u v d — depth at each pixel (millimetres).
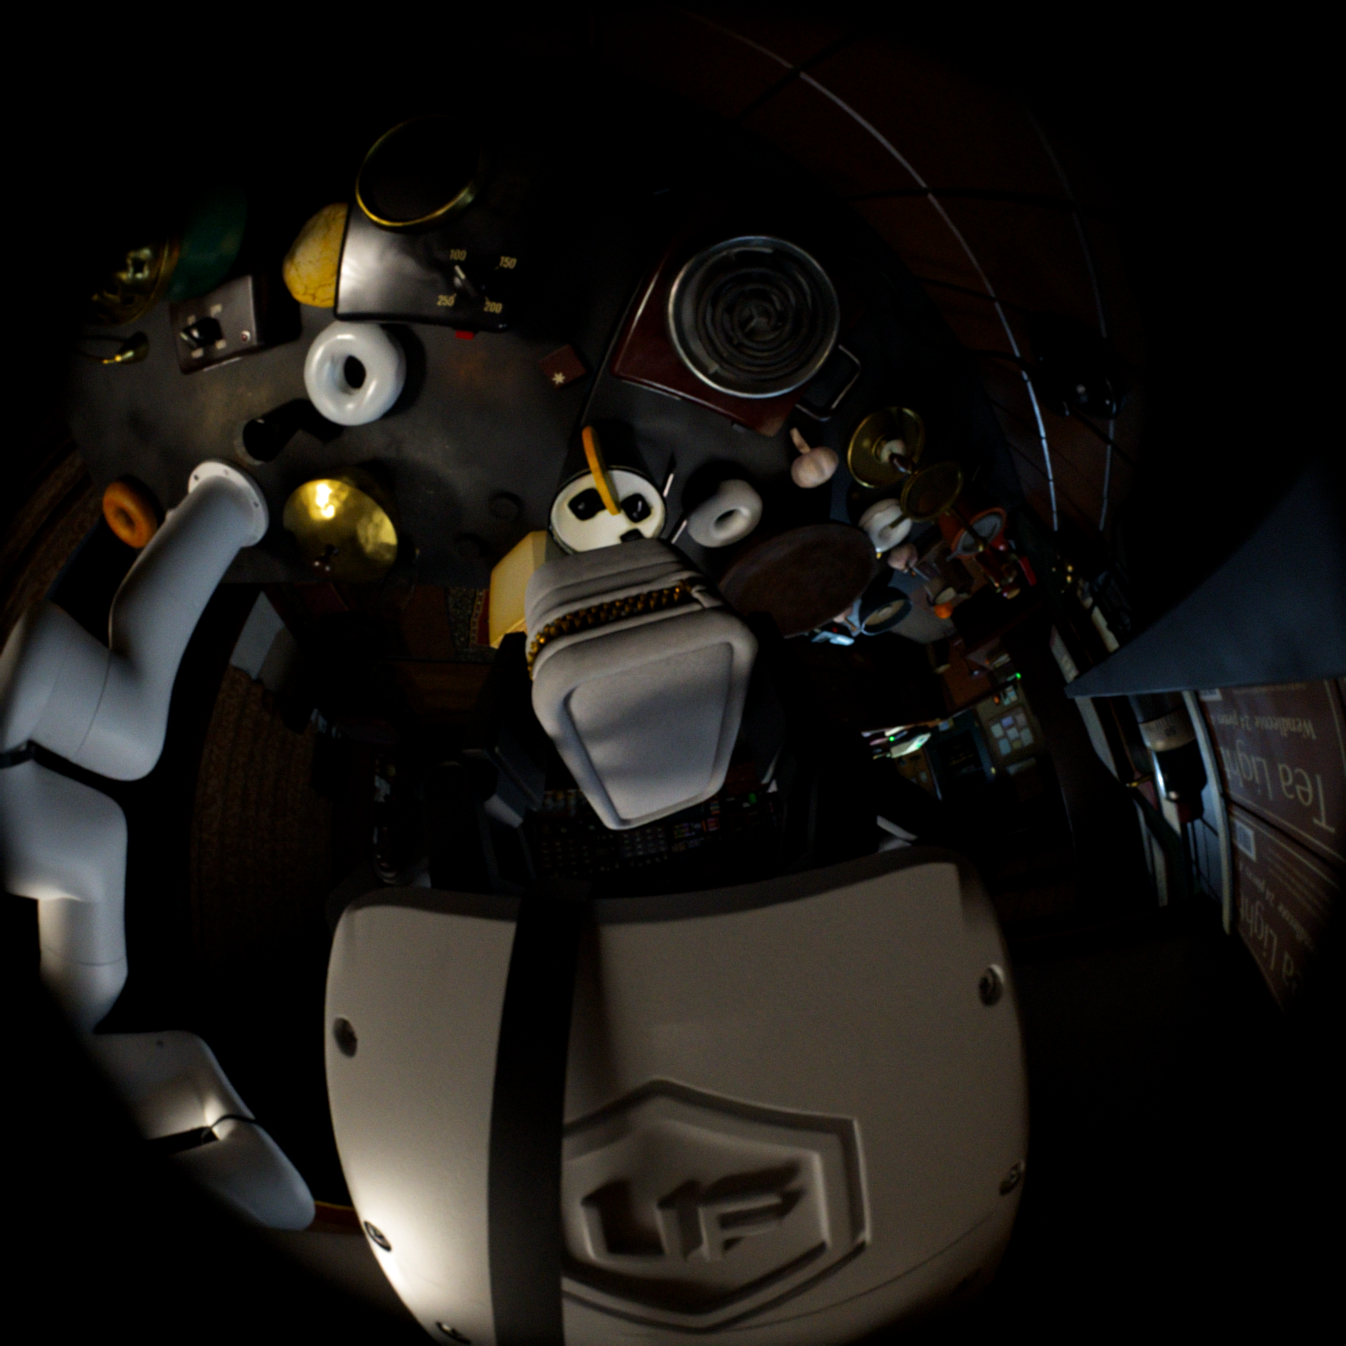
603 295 138
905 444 282
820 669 2230
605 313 153
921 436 267
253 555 185
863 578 434
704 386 191
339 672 1111
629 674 67
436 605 1457
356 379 120
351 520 175
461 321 99
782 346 159
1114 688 68
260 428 82
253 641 761
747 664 78
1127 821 426
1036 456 202
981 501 280
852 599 474
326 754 1331
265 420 75
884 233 72
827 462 268
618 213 78
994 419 227
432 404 175
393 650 1648
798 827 70
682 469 310
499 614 338
